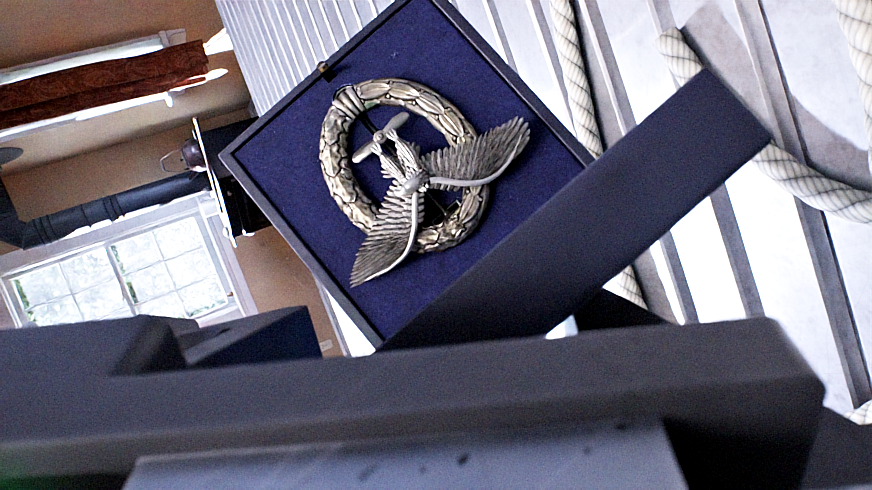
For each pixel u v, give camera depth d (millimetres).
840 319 232
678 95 82
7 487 54
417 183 157
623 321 89
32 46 2217
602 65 289
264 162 169
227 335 80
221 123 4515
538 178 162
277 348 89
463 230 159
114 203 3649
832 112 202
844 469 62
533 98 163
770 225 239
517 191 162
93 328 59
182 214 4385
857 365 235
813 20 196
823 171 212
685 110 82
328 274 164
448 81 166
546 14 309
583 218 82
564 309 81
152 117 3857
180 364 61
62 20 2104
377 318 162
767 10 208
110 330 58
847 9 176
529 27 325
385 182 165
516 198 162
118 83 2509
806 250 229
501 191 162
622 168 82
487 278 83
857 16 175
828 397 244
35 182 4016
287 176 168
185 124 4390
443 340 82
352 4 522
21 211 3977
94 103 2663
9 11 1907
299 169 168
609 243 81
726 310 275
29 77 2308
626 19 265
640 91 273
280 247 4656
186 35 2681
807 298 236
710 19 229
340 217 166
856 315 220
